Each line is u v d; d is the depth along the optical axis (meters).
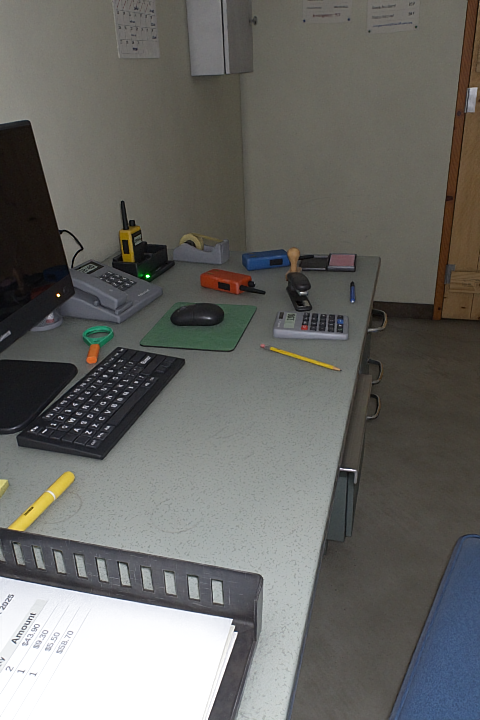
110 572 0.582
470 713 0.758
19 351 1.139
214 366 1.048
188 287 1.431
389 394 2.406
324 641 1.394
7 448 0.844
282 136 2.871
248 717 0.482
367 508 1.800
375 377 2.540
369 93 2.688
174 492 0.741
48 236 1.072
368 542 1.674
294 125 2.834
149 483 0.759
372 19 2.557
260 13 2.662
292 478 0.757
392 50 2.589
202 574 0.550
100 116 1.596
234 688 0.501
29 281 1.010
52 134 1.392
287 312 1.212
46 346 1.154
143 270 1.472
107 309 1.243
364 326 1.180
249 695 0.499
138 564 0.567
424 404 2.326
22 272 0.991
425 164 2.757
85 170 1.545
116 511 0.714
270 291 1.382
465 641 0.851
